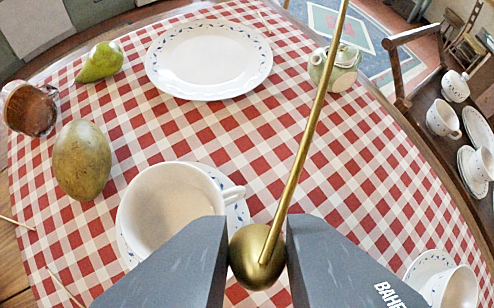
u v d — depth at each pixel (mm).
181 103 292
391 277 53
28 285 153
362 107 327
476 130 443
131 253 188
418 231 242
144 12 1629
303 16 1784
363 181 268
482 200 357
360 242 231
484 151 344
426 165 293
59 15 1179
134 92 294
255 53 337
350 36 1738
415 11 2049
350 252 69
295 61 355
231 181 232
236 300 193
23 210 193
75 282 173
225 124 284
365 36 1791
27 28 1032
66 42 1409
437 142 413
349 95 335
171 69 307
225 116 289
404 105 388
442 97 500
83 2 1257
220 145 270
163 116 280
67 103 274
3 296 131
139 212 187
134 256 188
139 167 245
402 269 217
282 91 320
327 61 100
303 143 91
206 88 294
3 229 174
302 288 59
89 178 181
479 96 1383
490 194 368
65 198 214
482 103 1167
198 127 278
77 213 209
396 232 240
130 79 304
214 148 267
